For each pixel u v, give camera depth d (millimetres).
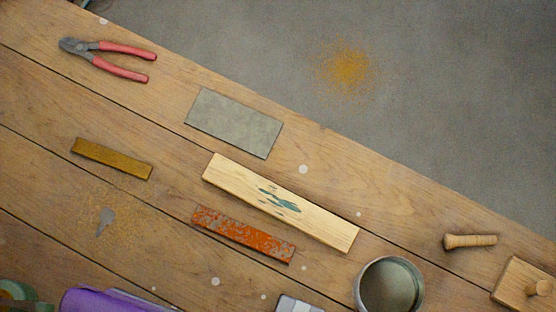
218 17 2215
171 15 2217
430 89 2166
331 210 1201
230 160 1196
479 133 2137
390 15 2216
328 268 1181
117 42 1264
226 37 2201
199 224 1184
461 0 2228
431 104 2156
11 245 1188
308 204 1180
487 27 2209
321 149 1222
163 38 2201
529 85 2169
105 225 1195
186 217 1198
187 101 1240
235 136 1222
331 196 1205
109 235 1192
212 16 2216
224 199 1205
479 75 2176
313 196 1205
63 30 1269
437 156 2122
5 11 1278
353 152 1221
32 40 1265
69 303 946
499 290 1150
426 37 2201
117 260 1183
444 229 1193
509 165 2116
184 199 1205
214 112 1231
